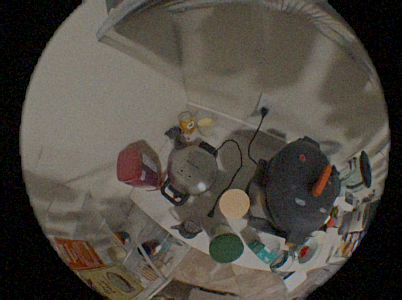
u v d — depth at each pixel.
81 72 0.128
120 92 0.278
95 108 0.219
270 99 0.377
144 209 0.440
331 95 0.195
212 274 0.706
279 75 0.288
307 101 0.284
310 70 0.201
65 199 0.135
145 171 0.328
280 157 0.254
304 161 0.221
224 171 0.528
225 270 0.731
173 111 0.580
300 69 0.223
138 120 0.399
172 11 0.226
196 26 0.271
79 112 0.172
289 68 0.247
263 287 0.419
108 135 0.296
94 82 0.182
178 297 0.407
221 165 0.545
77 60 0.097
